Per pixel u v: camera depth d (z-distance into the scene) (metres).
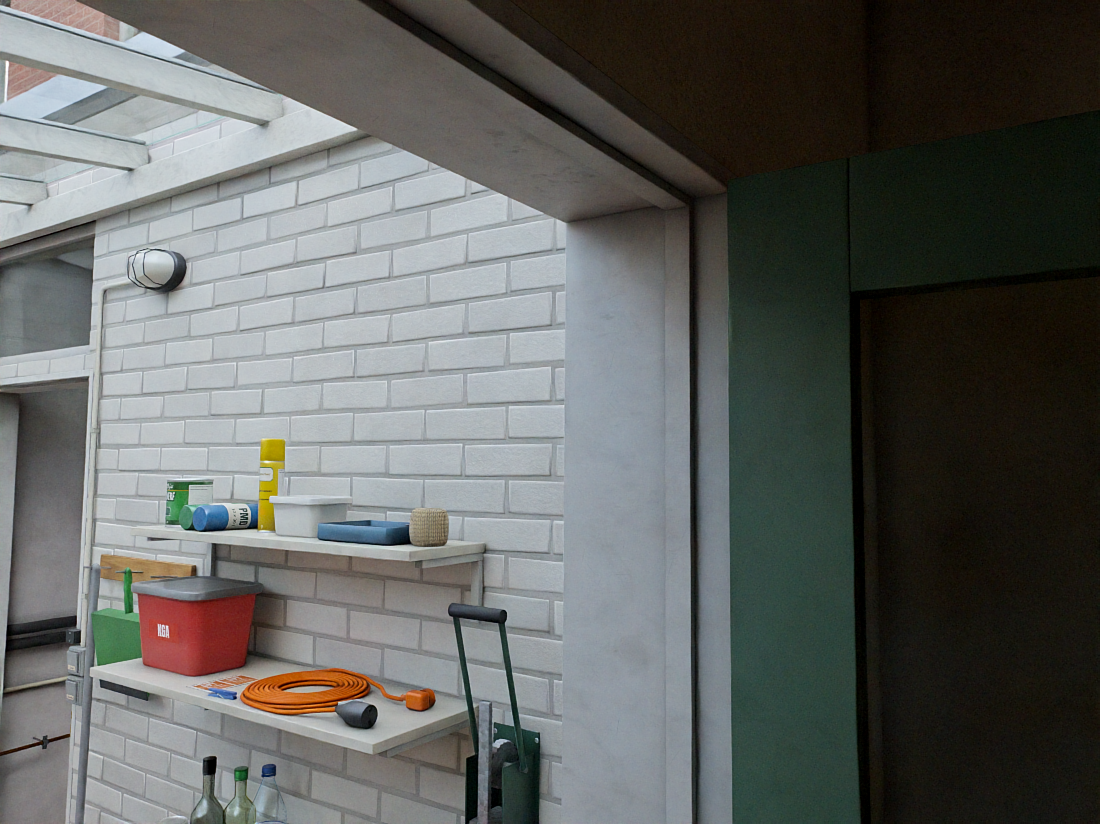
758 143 0.904
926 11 1.288
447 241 1.821
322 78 0.602
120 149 2.446
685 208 0.855
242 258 2.234
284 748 2.012
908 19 1.302
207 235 2.333
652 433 0.870
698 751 0.820
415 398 1.846
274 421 2.117
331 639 1.949
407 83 0.608
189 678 1.864
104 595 2.510
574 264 0.940
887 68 1.315
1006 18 1.225
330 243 2.036
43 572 3.469
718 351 0.835
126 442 2.501
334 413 1.994
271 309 2.150
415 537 1.600
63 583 3.531
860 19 1.294
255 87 2.112
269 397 2.134
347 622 1.923
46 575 3.478
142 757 2.342
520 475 1.669
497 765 1.561
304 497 1.920
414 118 0.668
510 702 1.532
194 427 2.308
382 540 1.611
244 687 1.790
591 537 0.904
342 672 1.849
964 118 1.247
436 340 1.824
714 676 0.815
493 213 1.754
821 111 1.105
